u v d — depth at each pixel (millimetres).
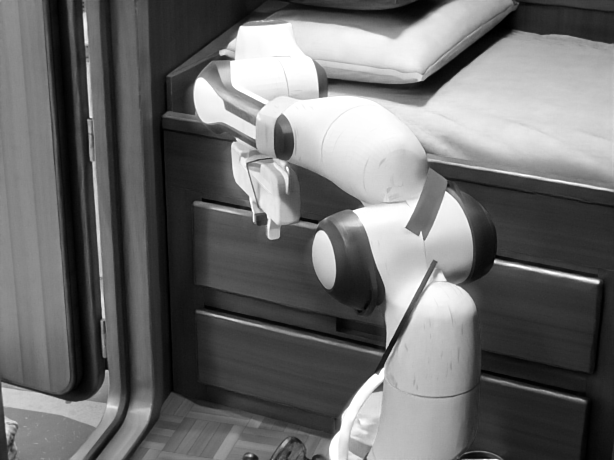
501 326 2133
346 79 2282
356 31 2262
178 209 2371
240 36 1845
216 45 2499
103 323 2410
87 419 2849
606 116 2156
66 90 2242
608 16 2644
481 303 2134
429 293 1438
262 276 2314
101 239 2308
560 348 2098
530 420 2171
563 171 2047
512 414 2183
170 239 2404
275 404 2431
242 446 2358
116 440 2346
